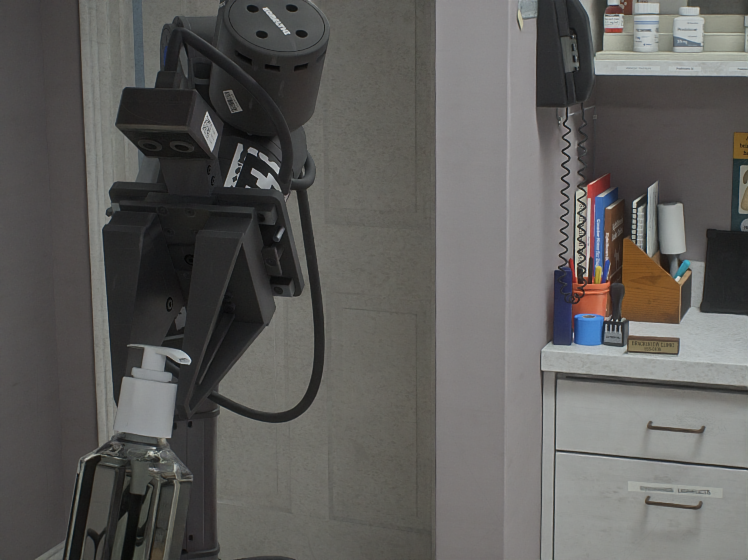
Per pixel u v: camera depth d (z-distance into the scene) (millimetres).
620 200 3128
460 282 2549
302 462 3841
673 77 3091
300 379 3800
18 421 3727
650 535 2793
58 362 3887
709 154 3094
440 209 2538
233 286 804
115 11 3685
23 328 3726
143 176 1060
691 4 3044
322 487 3828
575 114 2966
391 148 3585
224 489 3964
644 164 3143
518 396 2638
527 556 2776
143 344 778
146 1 3796
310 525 3863
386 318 3669
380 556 3792
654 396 2743
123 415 763
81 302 3831
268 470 3890
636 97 3124
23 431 3751
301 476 3849
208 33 919
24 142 3684
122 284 791
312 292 932
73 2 3684
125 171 3775
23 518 3773
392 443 3723
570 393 2796
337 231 3682
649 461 2769
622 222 3137
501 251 2515
